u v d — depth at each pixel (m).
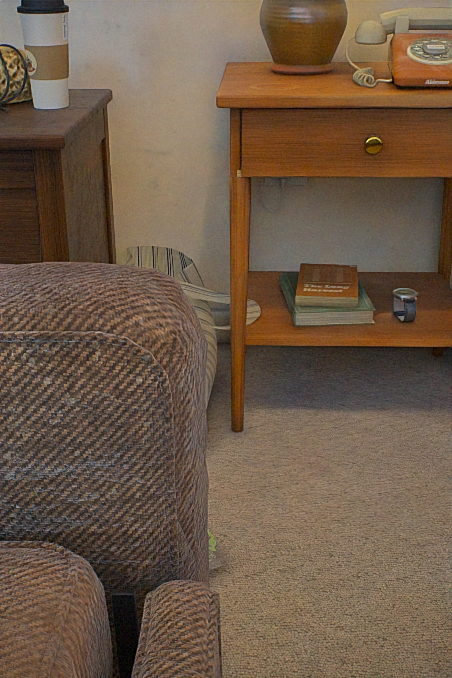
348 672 1.077
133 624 0.580
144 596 0.627
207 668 0.518
